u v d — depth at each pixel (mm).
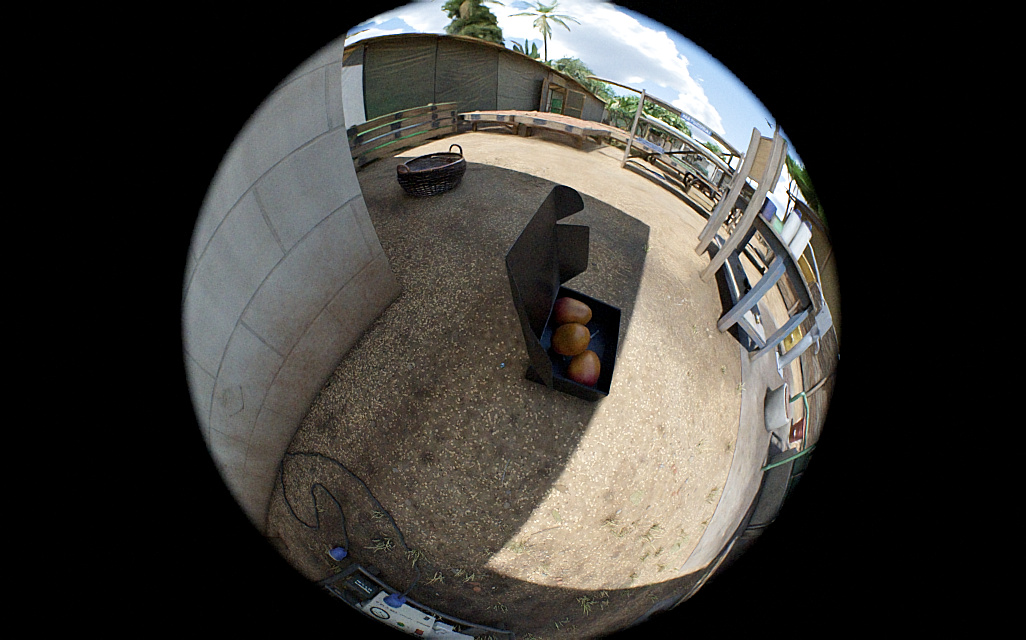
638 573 206
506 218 1127
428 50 1203
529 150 2133
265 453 226
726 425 540
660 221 1429
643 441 554
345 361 624
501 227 1074
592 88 16102
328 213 351
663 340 776
